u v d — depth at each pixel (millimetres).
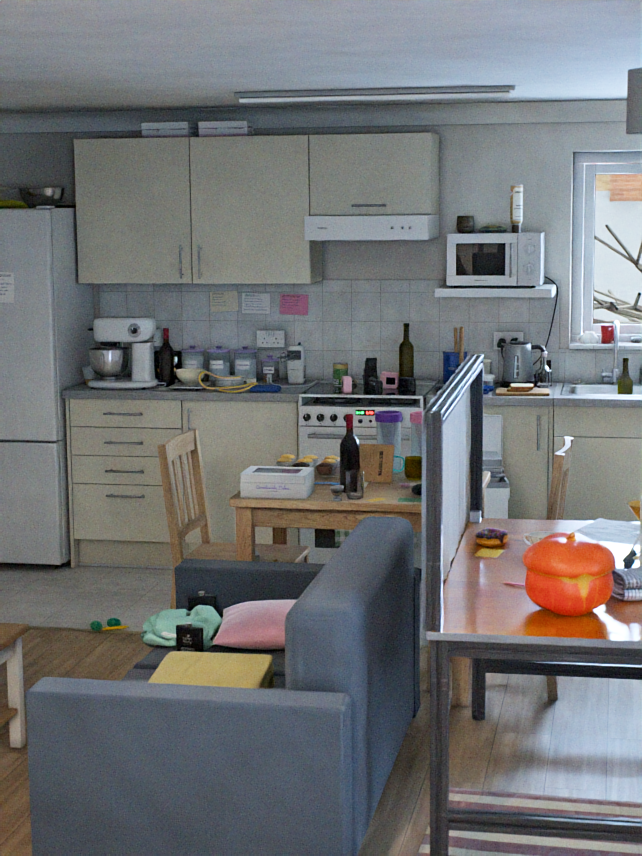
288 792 3800
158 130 7565
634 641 3846
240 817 3833
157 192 7537
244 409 7368
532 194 7499
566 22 4023
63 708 3890
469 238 7238
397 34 4278
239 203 7465
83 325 7823
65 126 7900
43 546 7562
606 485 7081
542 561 4016
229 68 5340
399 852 4304
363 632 4010
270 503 5533
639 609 4130
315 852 3813
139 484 7531
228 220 7488
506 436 7138
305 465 5944
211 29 4104
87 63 5088
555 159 7452
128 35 4233
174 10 3682
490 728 5299
